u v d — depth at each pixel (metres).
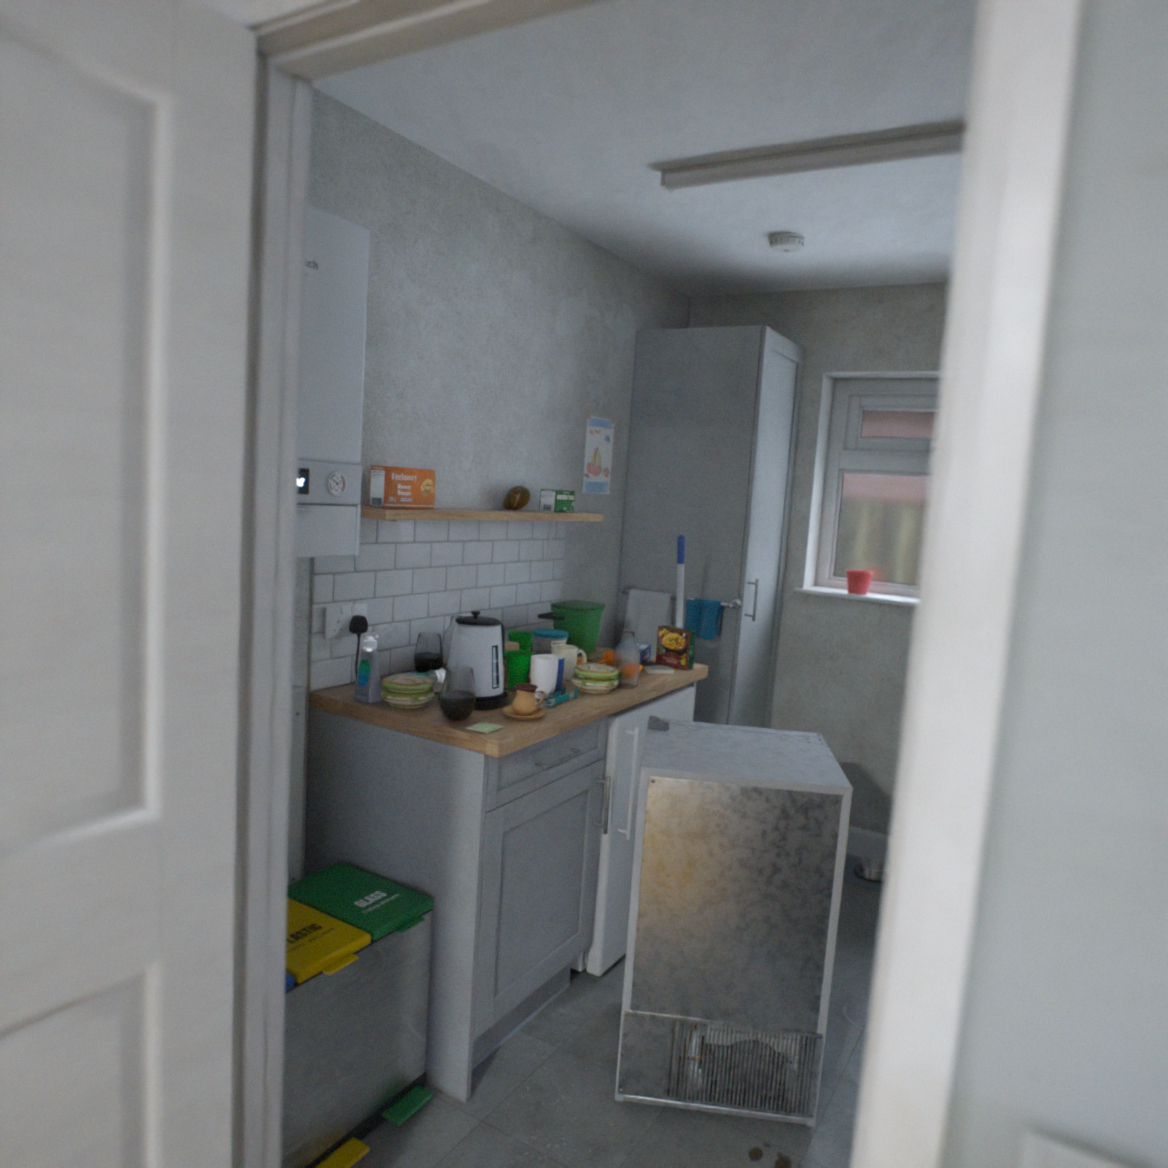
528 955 2.220
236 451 1.111
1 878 0.921
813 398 3.649
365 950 1.827
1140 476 0.621
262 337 1.167
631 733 2.474
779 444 3.524
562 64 1.839
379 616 2.410
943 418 0.689
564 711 2.206
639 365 3.504
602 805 2.491
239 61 1.048
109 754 1.014
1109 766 0.642
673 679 2.699
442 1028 2.053
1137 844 0.636
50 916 0.971
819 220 2.738
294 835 2.085
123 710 1.025
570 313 3.078
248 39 1.055
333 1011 1.763
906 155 2.085
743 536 3.318
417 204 2.361
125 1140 1.087
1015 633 0.671
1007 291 0.643
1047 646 0.660
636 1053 2.032
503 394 2.794
